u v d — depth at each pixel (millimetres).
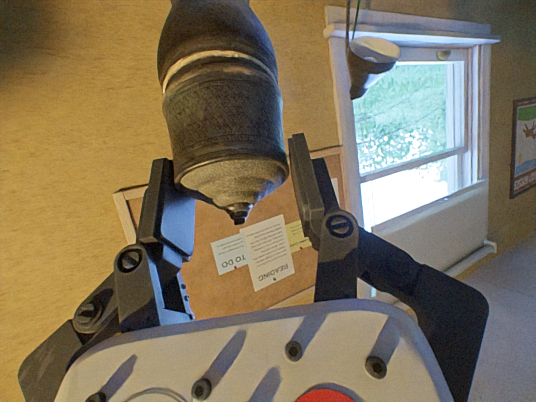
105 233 566
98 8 514
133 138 570
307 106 777
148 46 562
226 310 713
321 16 762
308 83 769
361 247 83
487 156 1309
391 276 77
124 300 78
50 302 534
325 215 91
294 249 799
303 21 736
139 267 84
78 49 507
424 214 1070
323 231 82
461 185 1393
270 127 101
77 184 532
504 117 1381
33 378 77
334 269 75
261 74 103
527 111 1490
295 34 729
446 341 69
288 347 58
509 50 1320
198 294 669
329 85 806
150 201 94
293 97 750
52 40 487
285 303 799
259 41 109
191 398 56
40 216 509
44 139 498
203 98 94
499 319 1070
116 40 534
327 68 795
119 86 546
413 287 78
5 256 492
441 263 1191
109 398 59
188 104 96
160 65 110
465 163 1348
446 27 1029
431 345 69
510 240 1611
